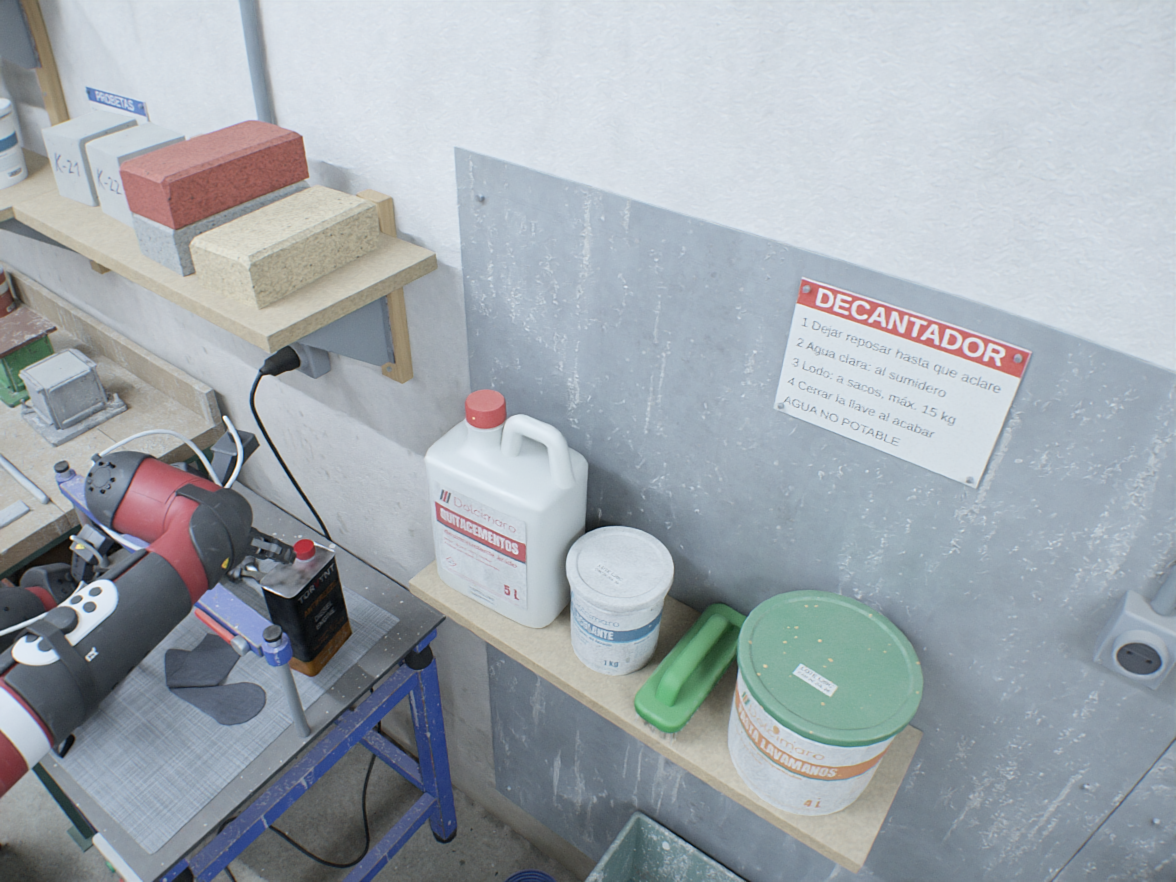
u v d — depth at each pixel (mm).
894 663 850
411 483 1407
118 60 1310
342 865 1818
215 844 1216
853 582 925
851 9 640
